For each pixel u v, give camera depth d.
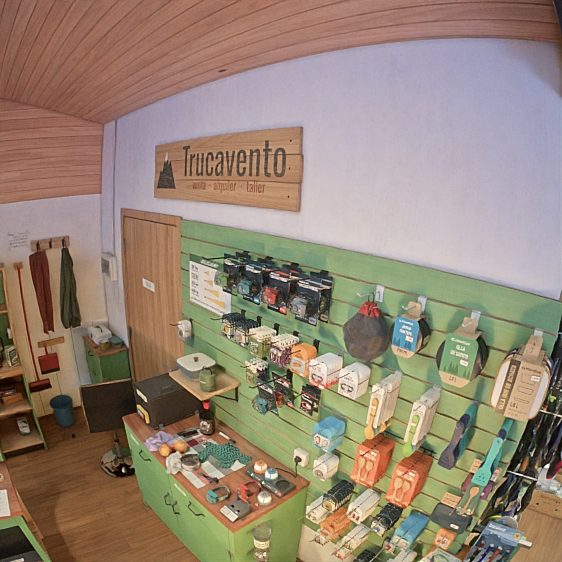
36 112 2.606
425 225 1.194
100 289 3.525
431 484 1.261
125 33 1.344
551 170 0.838
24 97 2.318
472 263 1.092
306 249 1.568
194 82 1.915
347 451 1.567
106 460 2.821
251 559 1.613
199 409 2.338
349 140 1.347
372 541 1.518
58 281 3.182
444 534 1.168
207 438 2.091
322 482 1.714
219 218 1.992
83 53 1.555
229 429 2.198
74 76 1.901
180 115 2.137
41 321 3.115
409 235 1.245
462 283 1.109
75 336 3.410
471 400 1.123
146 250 2.697
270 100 1.594
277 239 1.679
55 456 2.733
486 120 0.957
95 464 2.764
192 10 1.136
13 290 2.854
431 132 1.107
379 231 1.329
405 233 1.255
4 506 1.260
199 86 1.961
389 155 1.241
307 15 1.077
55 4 1.011
